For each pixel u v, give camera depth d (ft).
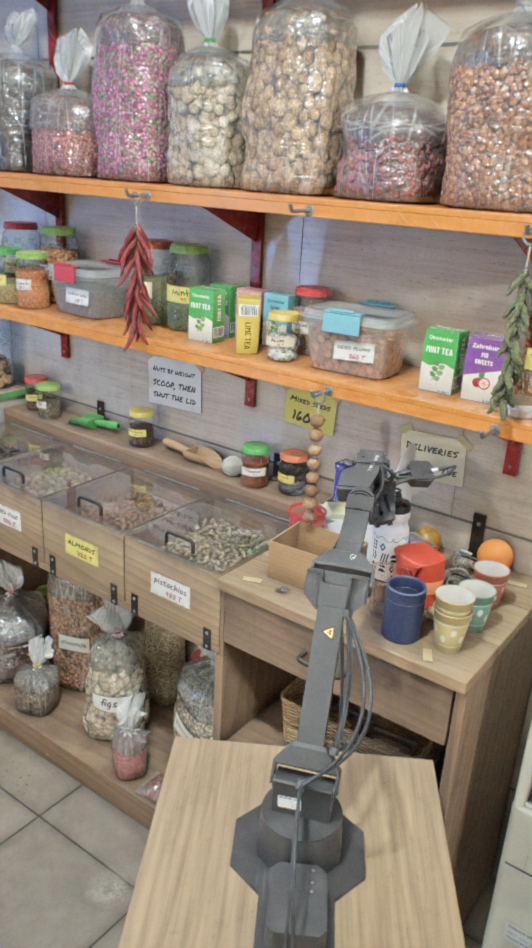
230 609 5.562
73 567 6.564
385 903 3.786
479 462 5.796
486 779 5.580
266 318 6.235
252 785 4.458
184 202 5.728
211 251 6.742
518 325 4.386
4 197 8.143
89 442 7.696
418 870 3.975
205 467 7.074
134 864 6.660
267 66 5.179
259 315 5.877
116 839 6.893
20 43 6.953
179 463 7.132
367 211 4.900
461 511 5.989
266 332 6.271
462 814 5.268
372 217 4.891
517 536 5.779
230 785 4.449
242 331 5.914
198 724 6.864
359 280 5.984
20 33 7.393
